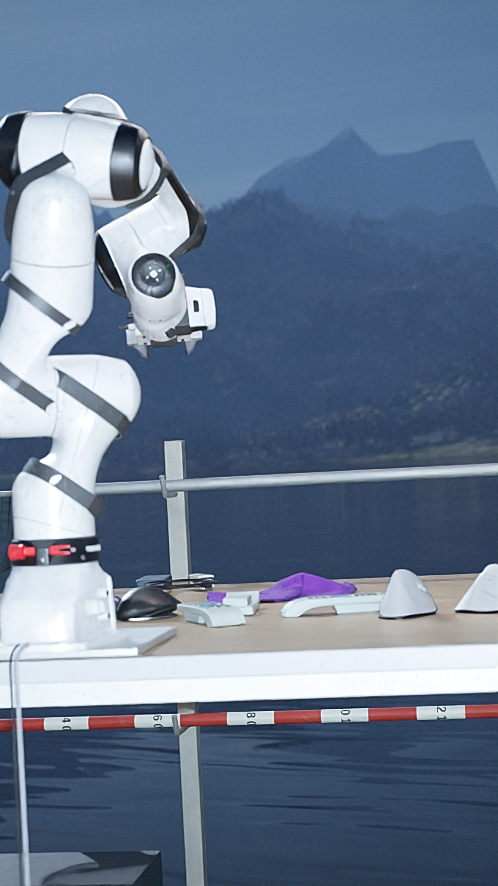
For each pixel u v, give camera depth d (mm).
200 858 3788
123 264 2692
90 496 2364
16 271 2314
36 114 2364
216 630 2546
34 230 2281
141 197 2583
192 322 2795
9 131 2343
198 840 3789
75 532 2358
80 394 2363
